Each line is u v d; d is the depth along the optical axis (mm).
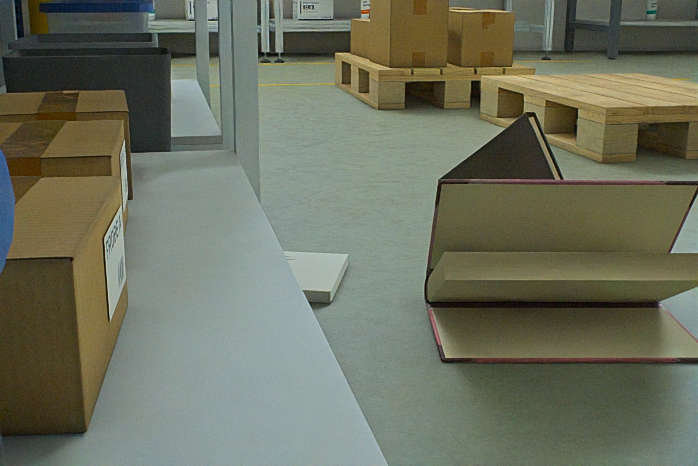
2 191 400
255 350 708
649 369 1065
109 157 862
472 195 1145
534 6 6093
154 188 1261
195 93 2510
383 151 2438
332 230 1657
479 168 1337
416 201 1881
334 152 2418
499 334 1157
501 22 3282
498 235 1207
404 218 1745
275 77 4325
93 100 1254
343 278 1388
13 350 553
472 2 5998
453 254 1090
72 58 1501
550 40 5427
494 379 1037
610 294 1200
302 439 570
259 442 566
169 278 879
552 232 1203
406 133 2733
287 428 584
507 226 1193
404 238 1608
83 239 580
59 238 580
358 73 3523
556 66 5033
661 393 1003
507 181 1127
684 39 6385
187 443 564
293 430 582
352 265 1452
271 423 591
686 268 1097
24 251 552
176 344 719
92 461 542
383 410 960
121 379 654
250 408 611
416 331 1179
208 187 1269
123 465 538
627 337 1149
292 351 707
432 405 972
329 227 1677
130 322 764
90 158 857
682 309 1264
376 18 3388
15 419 566
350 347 1125
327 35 5860
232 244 994
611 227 1196
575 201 1155
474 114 3144
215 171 1377
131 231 1043
